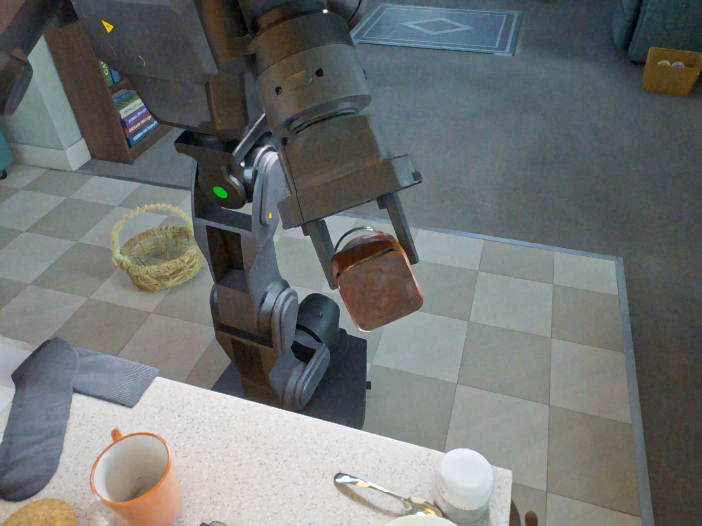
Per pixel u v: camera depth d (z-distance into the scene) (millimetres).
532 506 1506
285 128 436
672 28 3669
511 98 3598
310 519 600
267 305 1184
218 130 861
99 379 751
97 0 717
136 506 529
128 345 2002
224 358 1943
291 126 424
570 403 1761
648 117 3332
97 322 2096
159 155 3114
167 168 2997
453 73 3959
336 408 1570
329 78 399
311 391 1505
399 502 612
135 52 766
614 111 3408
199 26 700
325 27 401
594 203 2634
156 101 848
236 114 849
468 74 3937
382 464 648
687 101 3495
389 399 1790
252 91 847
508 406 1758
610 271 2251
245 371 1408
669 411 1728
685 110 3394
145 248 2329
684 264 2272
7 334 2059
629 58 3869
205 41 715
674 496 1517
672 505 1498
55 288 2255
